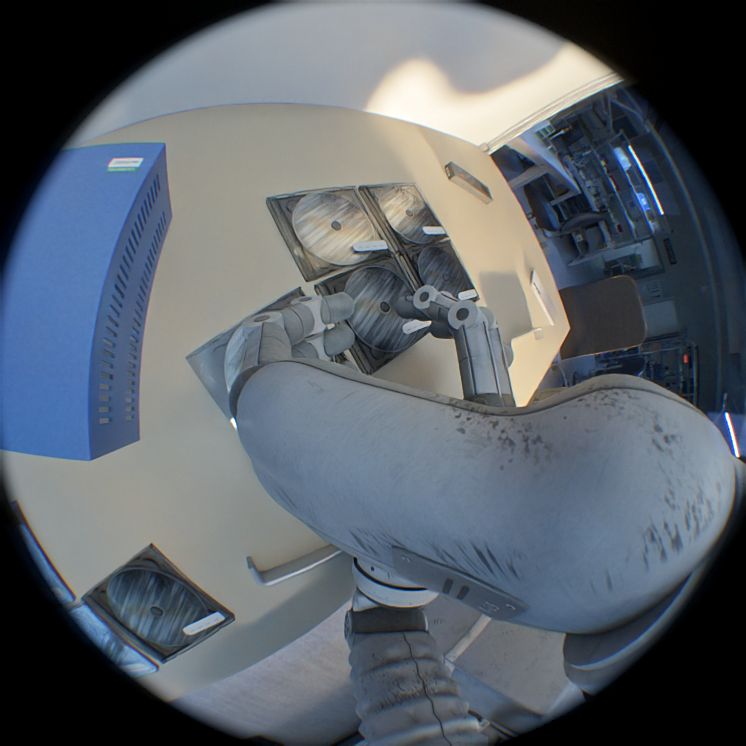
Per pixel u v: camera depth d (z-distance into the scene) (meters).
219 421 0.223
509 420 0.051
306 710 0.664
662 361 3.005
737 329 2.021
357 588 0.196
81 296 0.088
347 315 0.199
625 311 0.913
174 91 0.145
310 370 0.075
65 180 0.064
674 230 2.977
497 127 0.542
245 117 0.246
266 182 0.265
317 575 0.250
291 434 0.065
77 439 0.083
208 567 0.190
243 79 0.192
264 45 0.143
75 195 0.074
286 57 0.182
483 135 0.584
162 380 0.196
